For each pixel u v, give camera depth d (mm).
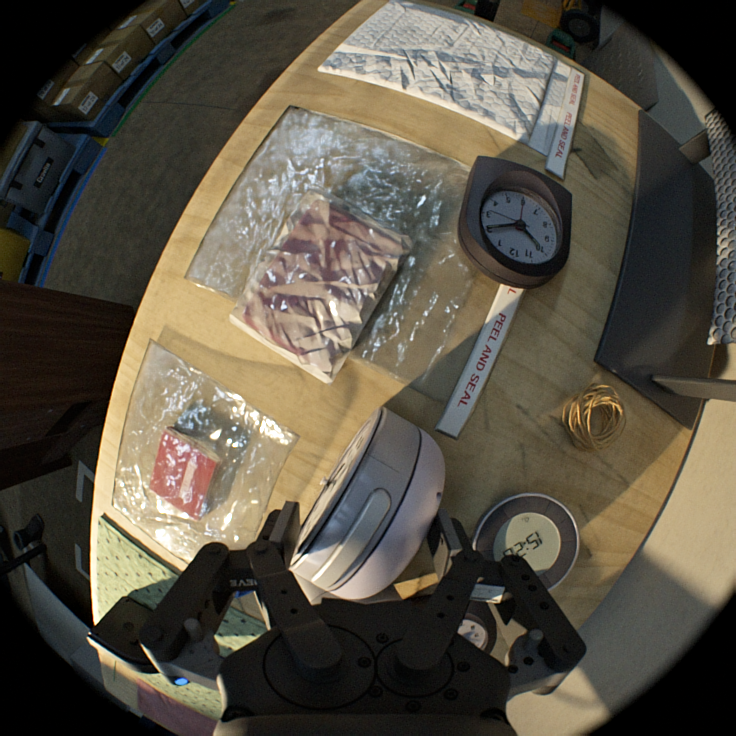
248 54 1040
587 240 244
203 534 257
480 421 250
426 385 250
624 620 212
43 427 581
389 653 68
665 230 230
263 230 251
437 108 245
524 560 108
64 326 667
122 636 193
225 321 253
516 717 225
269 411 253
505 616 97
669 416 245
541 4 979
